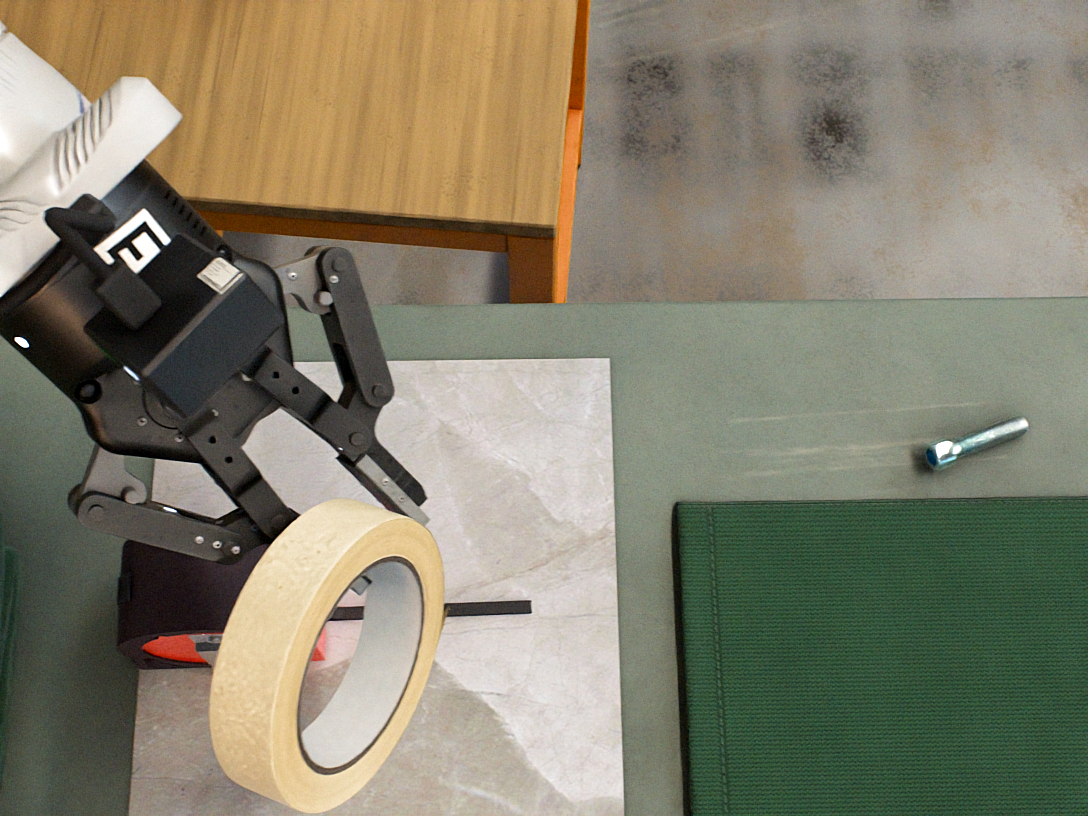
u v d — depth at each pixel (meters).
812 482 0.731
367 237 0.963
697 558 0.712
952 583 0.710
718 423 0.741
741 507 0.723
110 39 0.969
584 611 0.707
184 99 0.955
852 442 0.738
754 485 0.731
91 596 0.710
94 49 0.966
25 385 0.746
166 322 0.441
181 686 0.694
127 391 0.520
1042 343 0.756
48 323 0.490
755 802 0.676
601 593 0.710
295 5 0.978
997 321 0.760
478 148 0.944
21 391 0.745
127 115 0.447
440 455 0.733
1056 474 0.733
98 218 0.425
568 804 0.678
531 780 0.681
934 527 0.719
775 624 0.703
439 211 0.929
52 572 0.714
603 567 0.714
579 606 0.708
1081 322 0.760
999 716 0.689
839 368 0.751
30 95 0.477
